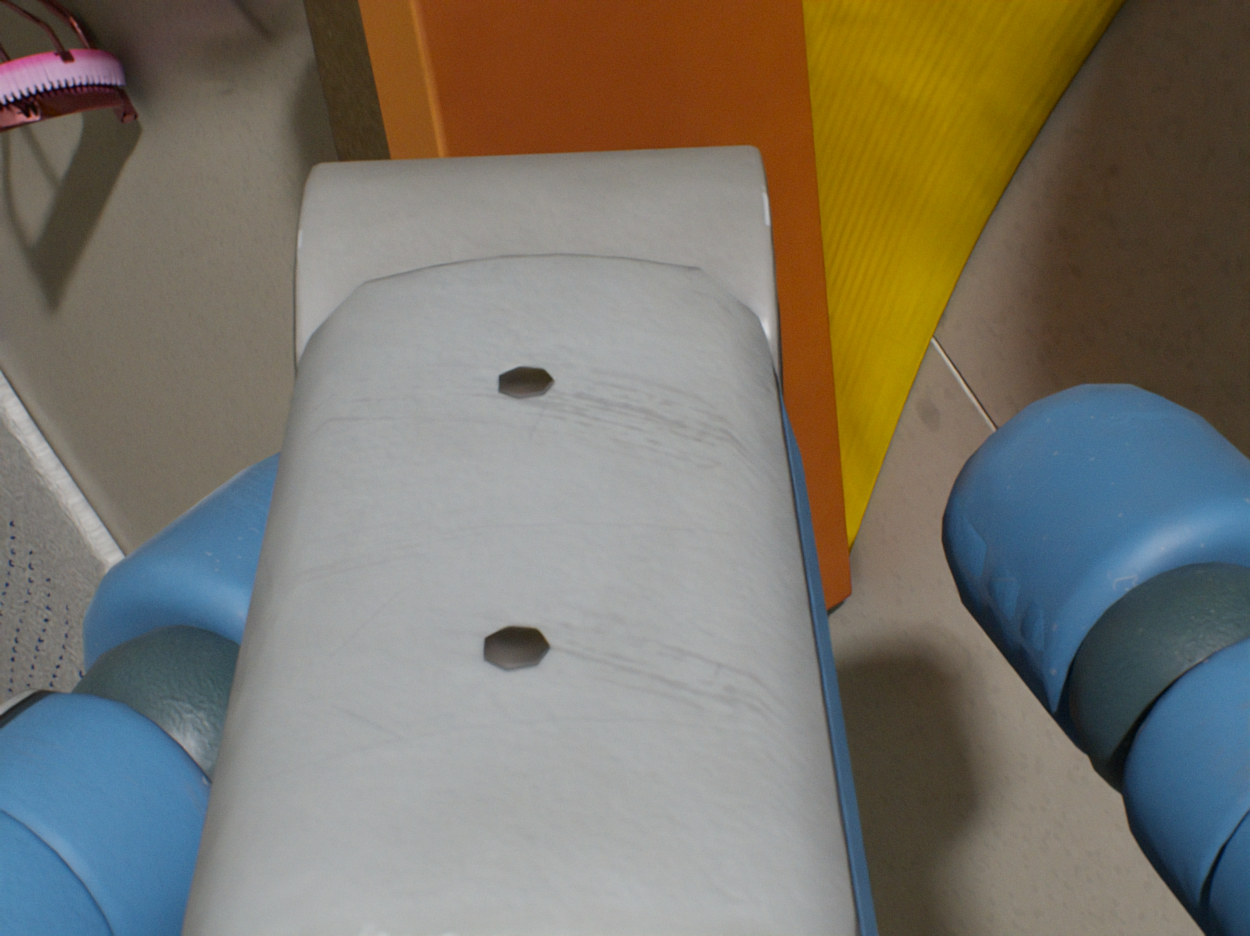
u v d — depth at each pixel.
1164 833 0.144
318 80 0.366
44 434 0.619
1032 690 0.166
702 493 0.077
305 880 0.061
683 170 0.098
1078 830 0.280
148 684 0.148
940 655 0.288
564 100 0.231
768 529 0.077
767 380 0.087
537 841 0.061
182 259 0.460
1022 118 0.227
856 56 0.245
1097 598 0.157
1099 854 0.278
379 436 0.080
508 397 0.081
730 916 0.060
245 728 0.069
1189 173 0.213
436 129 0.223
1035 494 0.165
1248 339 0.216
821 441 0.279
